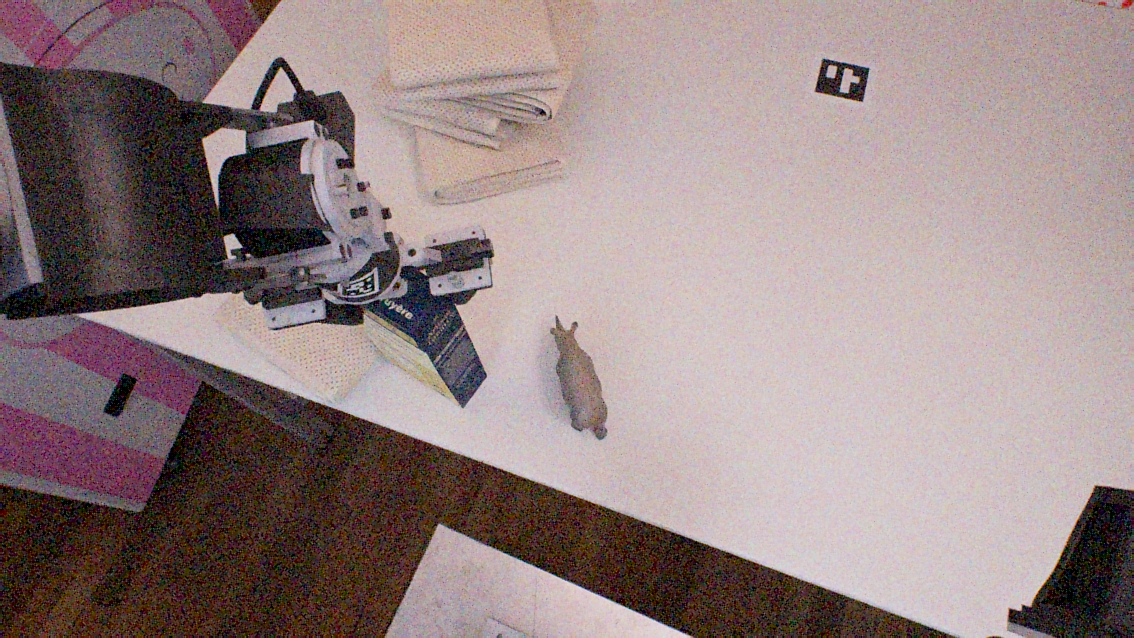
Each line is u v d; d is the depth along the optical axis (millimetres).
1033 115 820
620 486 641
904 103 836
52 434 1046
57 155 243
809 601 1241
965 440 650
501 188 788
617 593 1257
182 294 291
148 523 1342
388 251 413
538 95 681
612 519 1315
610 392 683
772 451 651
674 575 1268
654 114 841
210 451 1402
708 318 716
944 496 628
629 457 653
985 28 886
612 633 803
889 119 825
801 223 764
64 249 240
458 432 670
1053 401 664
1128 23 881
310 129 332
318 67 895
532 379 692
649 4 927
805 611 1234
